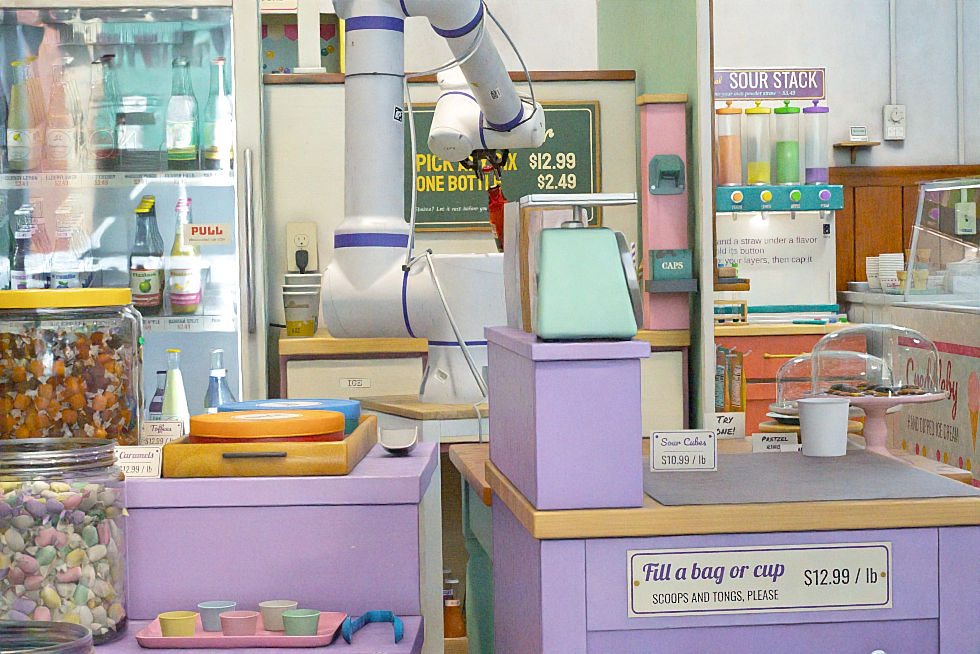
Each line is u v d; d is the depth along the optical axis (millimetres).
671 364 4632
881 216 7751
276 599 2806
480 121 4558
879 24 7748
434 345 4013
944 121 7786
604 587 2321
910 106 7771
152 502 2802
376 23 4061
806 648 2350
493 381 2783
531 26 7622
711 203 4539
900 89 7765
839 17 7733
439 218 5180
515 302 2747
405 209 5171
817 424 2817
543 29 7627
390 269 4032
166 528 2806
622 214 5237
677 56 4776
